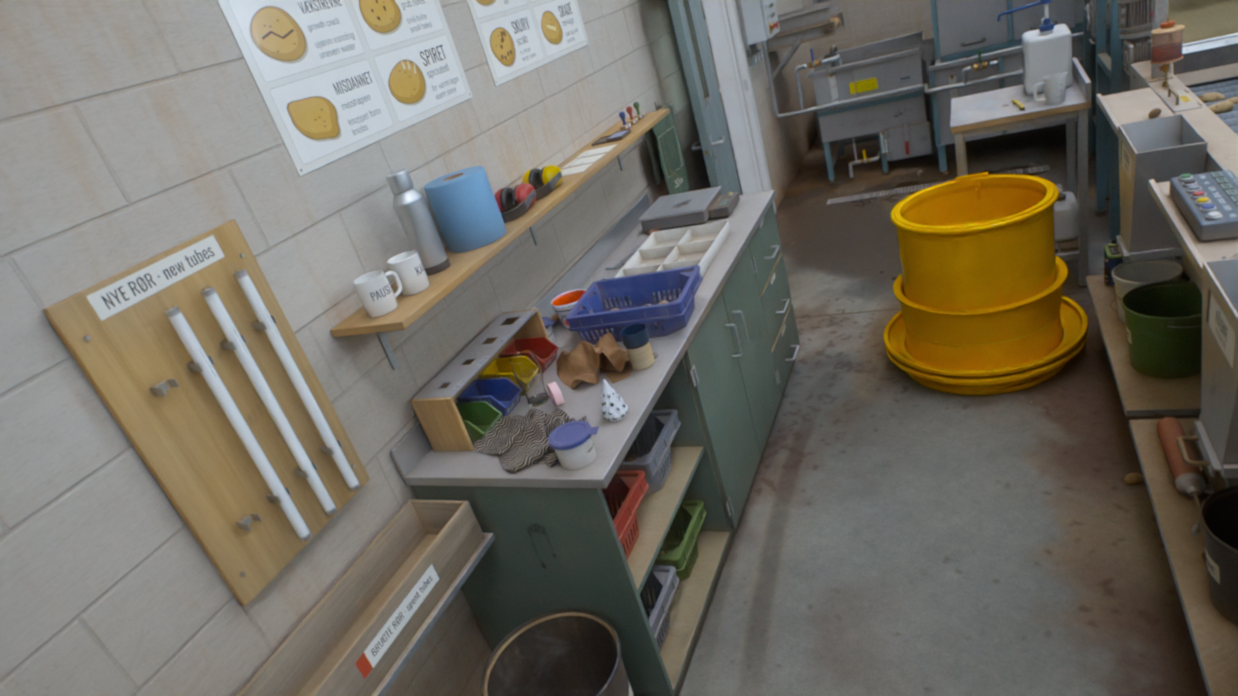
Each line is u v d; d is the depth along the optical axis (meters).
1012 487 2.650
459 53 2.459
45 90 1.359
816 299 4.413
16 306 1.299
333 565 1.877
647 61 3.861
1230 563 1.635
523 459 1.942
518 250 2.700
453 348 2.344
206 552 1.562
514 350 2.529
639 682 2.194
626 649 2.135
